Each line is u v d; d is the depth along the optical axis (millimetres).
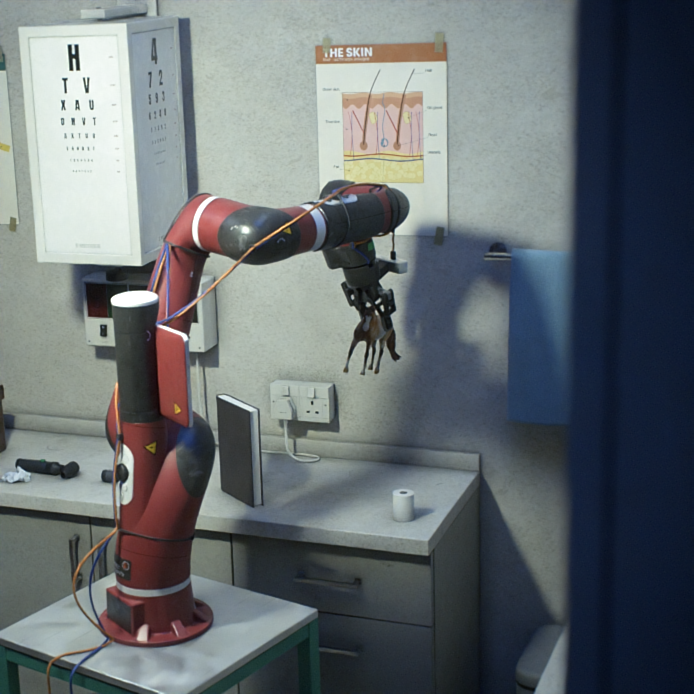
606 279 620
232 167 3500
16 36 3642
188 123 3516
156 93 3308
